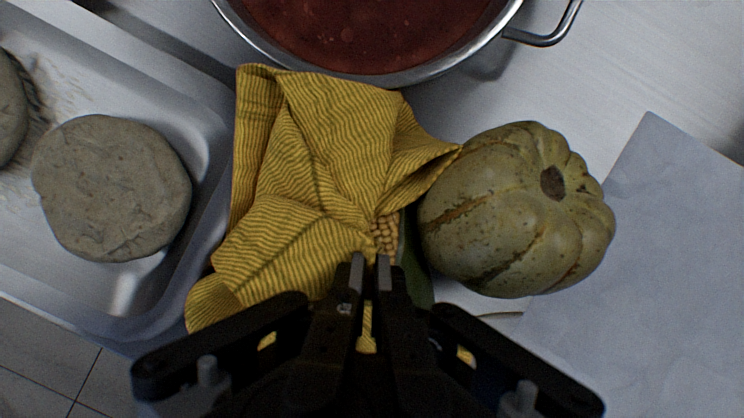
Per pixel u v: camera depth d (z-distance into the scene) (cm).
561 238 17.0
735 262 27.1
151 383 10.1
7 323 113.1
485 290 19.7
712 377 28.0
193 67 22.7
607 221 18.9
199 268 23.9
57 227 23.6
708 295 27.3
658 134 26.0
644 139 26.0
